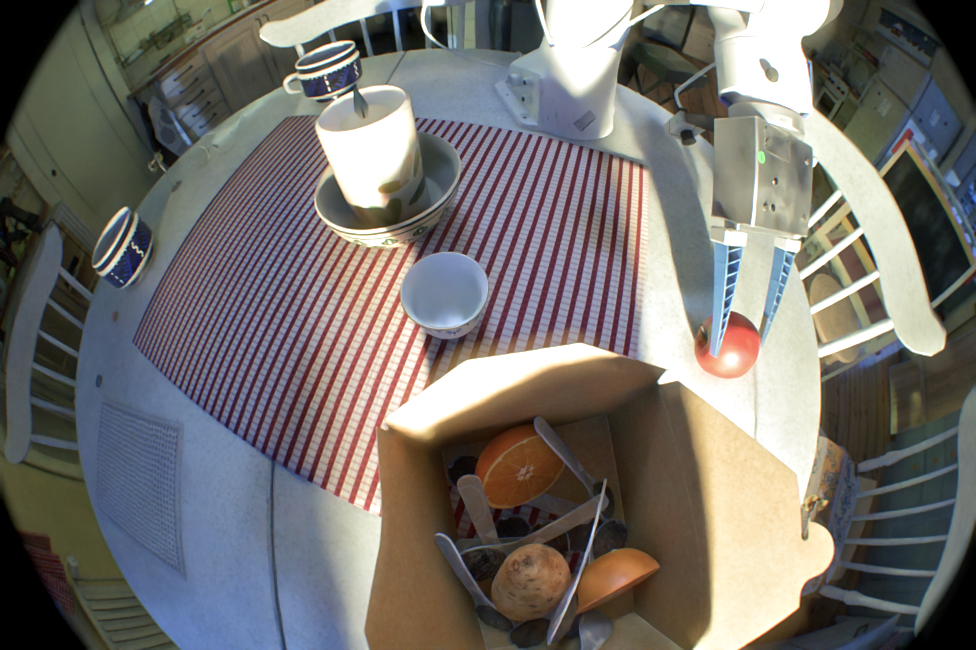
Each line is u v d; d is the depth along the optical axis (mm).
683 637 135
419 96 497
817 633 391
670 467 188
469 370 138
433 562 176
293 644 173
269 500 241
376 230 279
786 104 148
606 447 265
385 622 100
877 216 273
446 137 436
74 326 818
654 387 207
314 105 508
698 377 299
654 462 205
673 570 168
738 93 175
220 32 958
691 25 2151
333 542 230
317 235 363
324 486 250
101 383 262
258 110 529
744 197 189
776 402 284
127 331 303
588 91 377
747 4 98
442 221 369
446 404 169
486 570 198
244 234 368
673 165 433
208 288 333
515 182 397
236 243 362
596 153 428
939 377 575
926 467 446
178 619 143
